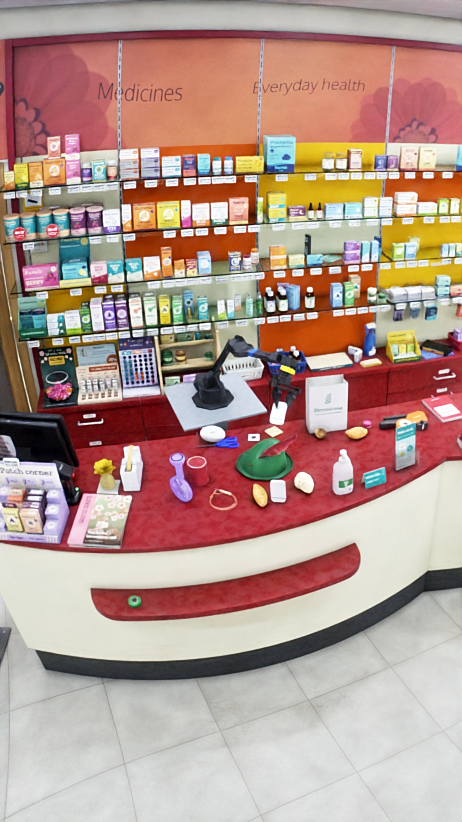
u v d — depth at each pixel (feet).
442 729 7.550
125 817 5.588
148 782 6.029
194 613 6.602
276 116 11.697
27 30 8.794
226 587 7.096
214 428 8.708
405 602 9.907
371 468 8.517
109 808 5.646
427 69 12.730
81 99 9.804
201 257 11.318
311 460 8.539
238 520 7.173
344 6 11.369
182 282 11.206
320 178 12.612
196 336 12.287
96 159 10.361
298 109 11.844
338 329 14.151
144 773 6.129
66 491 6.859
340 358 13.911
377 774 6.715
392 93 12.598
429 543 9.689
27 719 6.440
